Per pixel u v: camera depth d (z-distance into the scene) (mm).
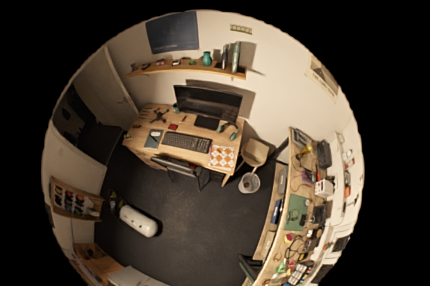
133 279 1037
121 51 468
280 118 993
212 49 558
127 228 1625
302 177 845
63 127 1367
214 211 1680
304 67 325
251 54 503
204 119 1206
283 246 707
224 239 1562
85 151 2108
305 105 677
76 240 874
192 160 1101
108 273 867
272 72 579
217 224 1628
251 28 218
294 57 302
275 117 1014
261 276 642
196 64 639
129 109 1276
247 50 479
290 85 597
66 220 779
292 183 847
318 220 638
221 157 1094
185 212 1690
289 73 494
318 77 288
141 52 579
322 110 568
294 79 517
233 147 1120
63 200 794
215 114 1037
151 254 1508
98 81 726
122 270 1109
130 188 1808
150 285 1089
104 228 1607
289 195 822
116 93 978
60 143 636
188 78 907
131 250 1514
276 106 884
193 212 1687
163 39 458
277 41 240
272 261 678
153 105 1326
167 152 1132
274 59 449
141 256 1490
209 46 532
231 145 1128
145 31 280
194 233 1603
